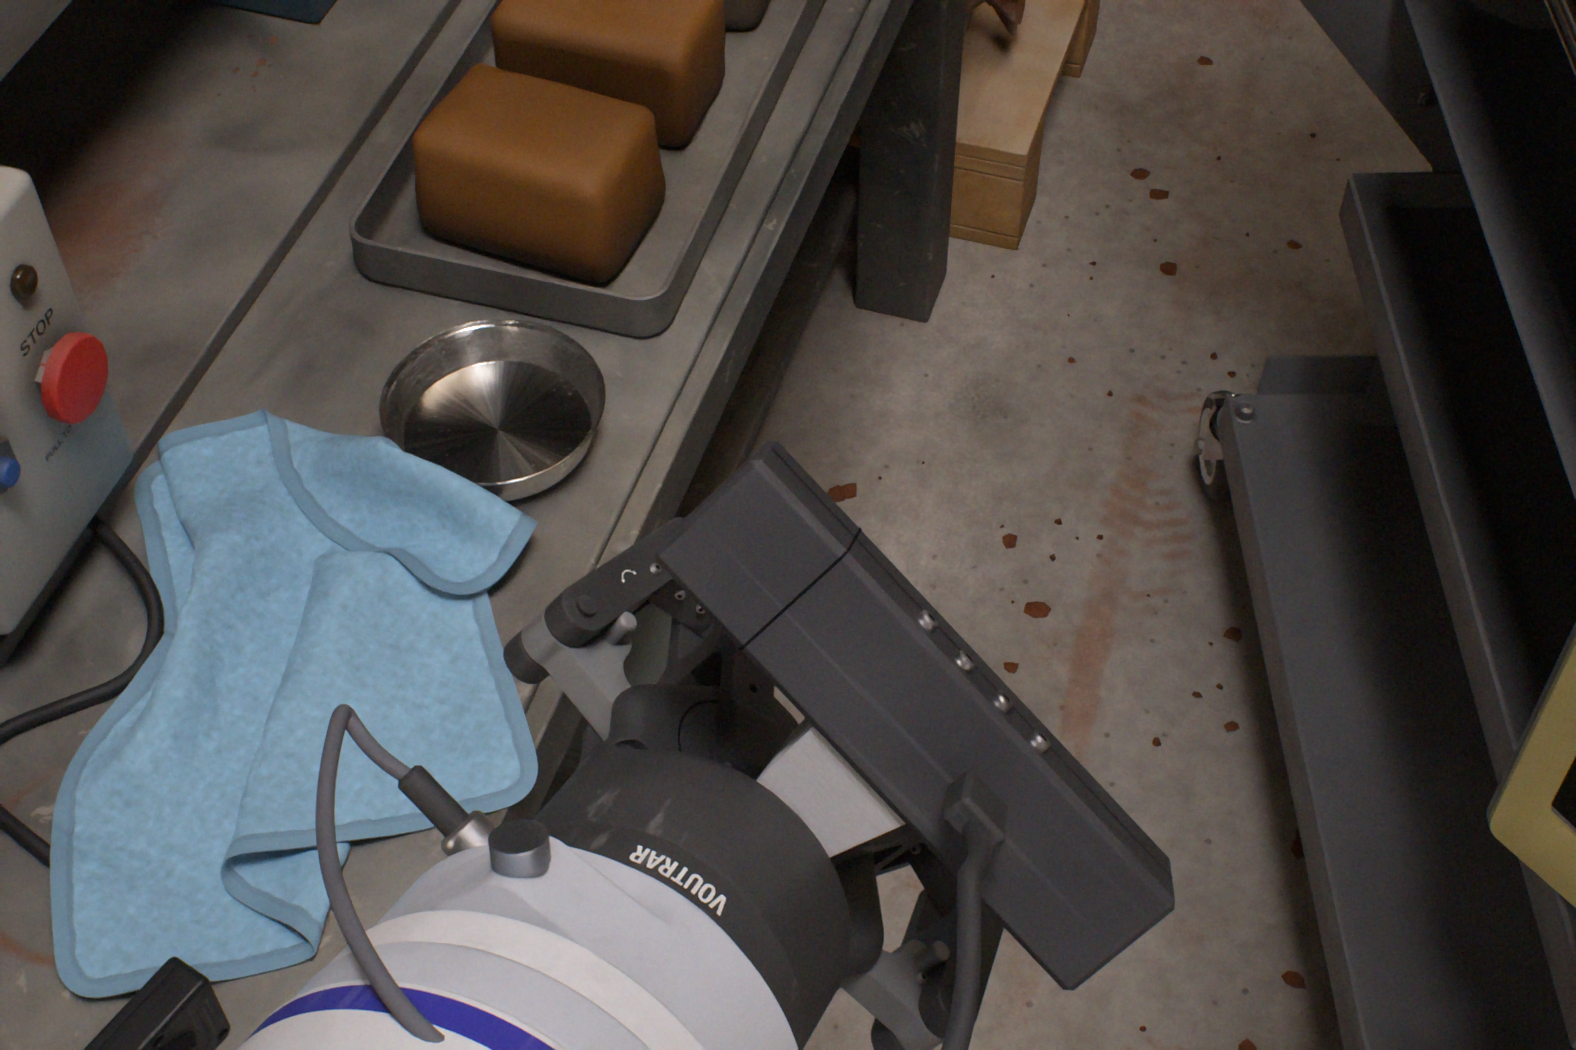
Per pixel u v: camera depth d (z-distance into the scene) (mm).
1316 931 1505
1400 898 1383
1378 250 1444
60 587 933
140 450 974
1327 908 1350
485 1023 345
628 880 386
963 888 371
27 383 836
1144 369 1867
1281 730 1464
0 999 804
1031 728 425
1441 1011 1330
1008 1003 1472
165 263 1050
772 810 431
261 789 848
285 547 938
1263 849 1549
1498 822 874
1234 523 1751
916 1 1642
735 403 1669
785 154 1117
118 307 1031
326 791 389
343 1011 350
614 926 374
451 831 421
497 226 1035
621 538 950
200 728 875
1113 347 1885
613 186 1006
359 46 1162
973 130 1900
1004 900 420
